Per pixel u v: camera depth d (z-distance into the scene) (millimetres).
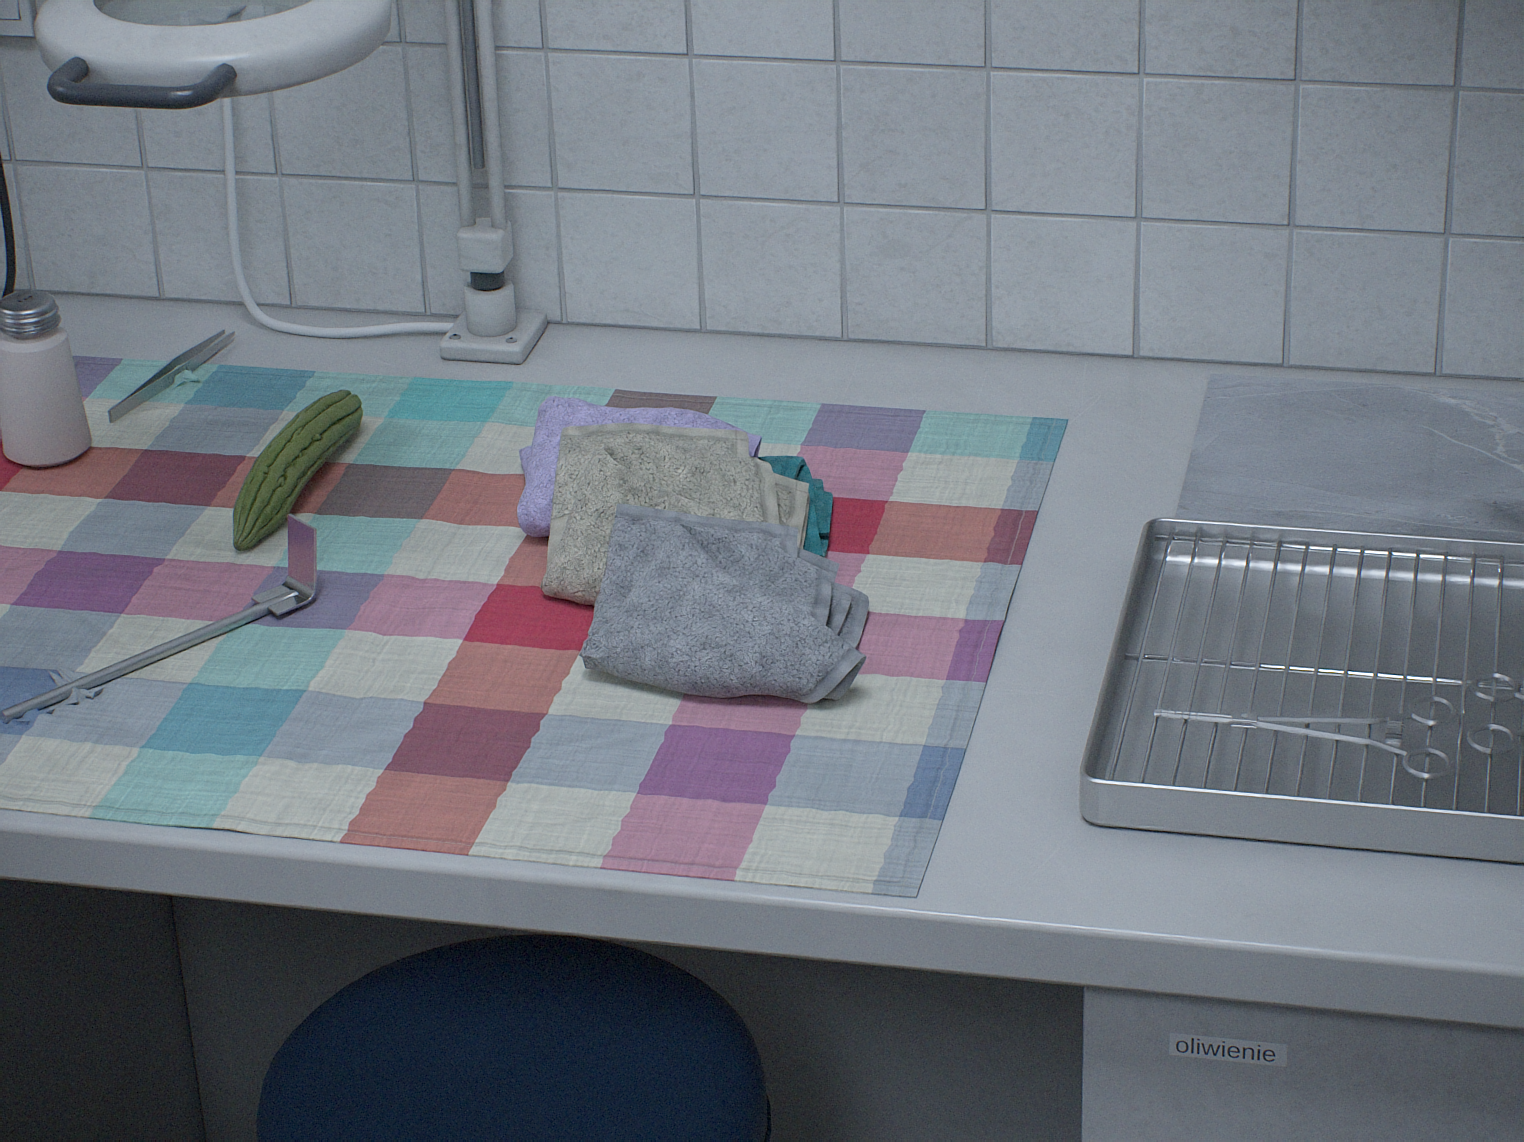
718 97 2208
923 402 2185
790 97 2197
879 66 2175
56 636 1944
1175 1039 1702
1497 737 1785
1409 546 1937
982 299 2236
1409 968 1615
